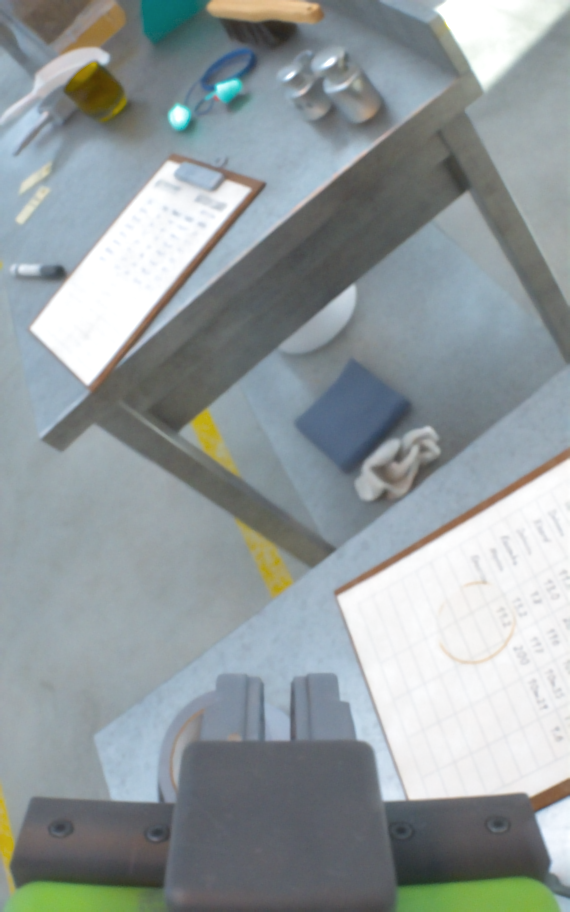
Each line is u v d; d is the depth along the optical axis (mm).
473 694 564
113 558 2141
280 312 1035
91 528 2245
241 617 1827
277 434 1733
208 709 184
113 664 1973
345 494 1567
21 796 1942
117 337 929
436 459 1491
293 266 953
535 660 550
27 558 2347
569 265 1771
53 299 1059
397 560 649
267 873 104
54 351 995
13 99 4508
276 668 669
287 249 898
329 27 1027
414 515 664
